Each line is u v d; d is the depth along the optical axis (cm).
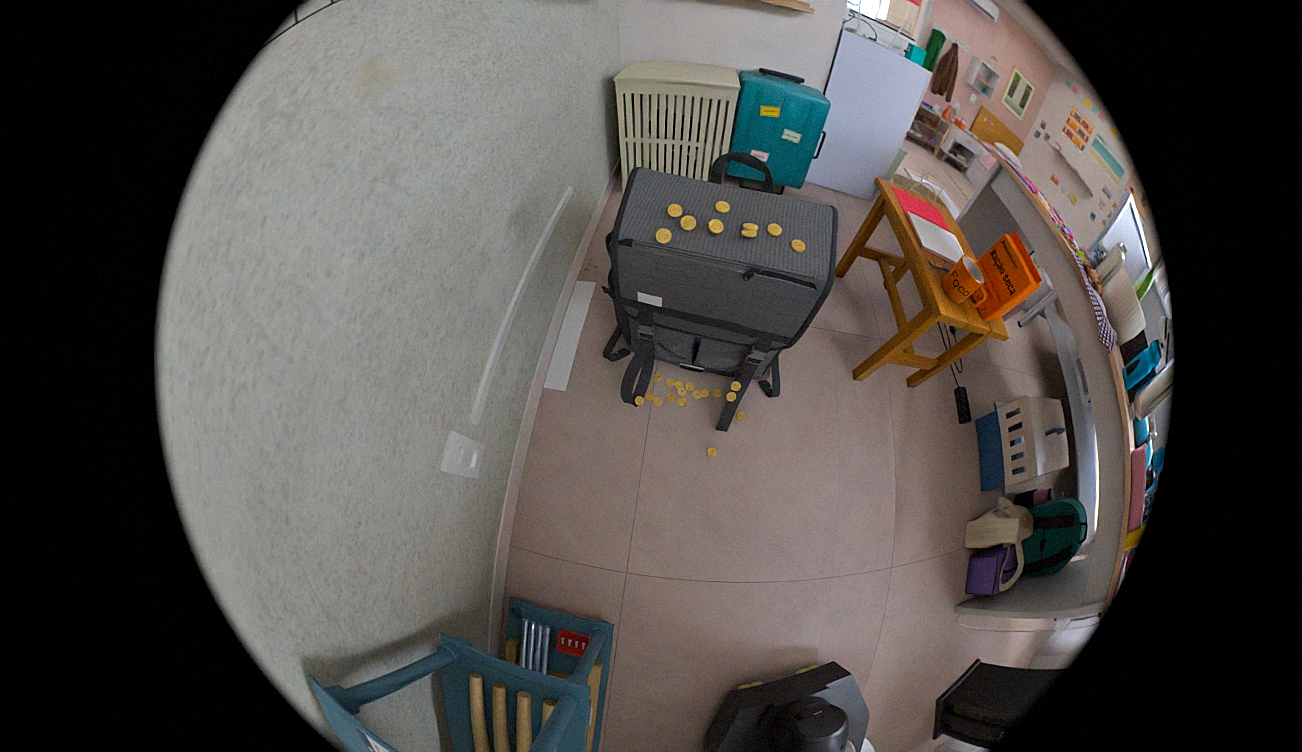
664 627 62.1
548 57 48.5
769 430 86.0
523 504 75.2
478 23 24.1
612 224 120.1
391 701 13.0
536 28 38.4
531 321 78.3
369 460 28.3
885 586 63.5
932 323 59.1
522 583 65.4
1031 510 53.8
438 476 43.9
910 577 63.6
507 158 50.5
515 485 74.4
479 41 27.2
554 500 76.3
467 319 50.6
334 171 16.2
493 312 59.3
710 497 78.0
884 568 66.3
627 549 71.6
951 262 59.2
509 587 64.4
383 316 30.4
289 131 7.4
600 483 78.9
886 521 72.9
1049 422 53.8
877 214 81.1
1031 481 59.2
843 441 84.4
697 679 54.4
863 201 139.3
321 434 20.4
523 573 66.7
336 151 15.2
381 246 27.5
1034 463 49.2
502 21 28.5
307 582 11.9
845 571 67.3
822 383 92.5
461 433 51.5
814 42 73.2
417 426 39.0
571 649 54.7
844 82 85.0
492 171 47.3
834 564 68.6
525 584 65.3
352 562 21.0
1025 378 94.8
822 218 50.6
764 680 53.2
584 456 81.9
